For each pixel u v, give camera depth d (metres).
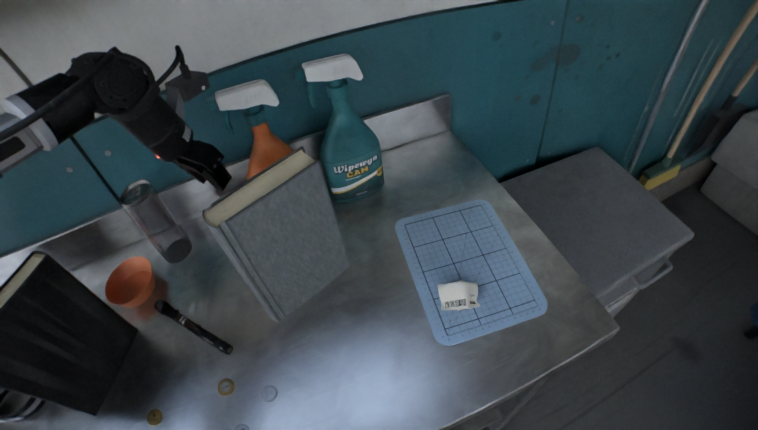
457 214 0.645
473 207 0.652
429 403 0.448
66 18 0.407
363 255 0.613
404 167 0.744
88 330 0.451
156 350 0.526
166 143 0.413
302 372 0.491
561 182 0.949
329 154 0.609
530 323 0.503
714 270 1.400
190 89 0.422
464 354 0.486
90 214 0.617
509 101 0.839
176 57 0.376
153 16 0.453
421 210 0.664
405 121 0.750
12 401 0.480
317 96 0.656
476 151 0.915
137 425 0.447
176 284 0.608
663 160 1.306
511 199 0.660
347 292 0.570
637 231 0.817
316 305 0.560
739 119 1.254
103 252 0.667
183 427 0.445
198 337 0.538
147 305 0.584
